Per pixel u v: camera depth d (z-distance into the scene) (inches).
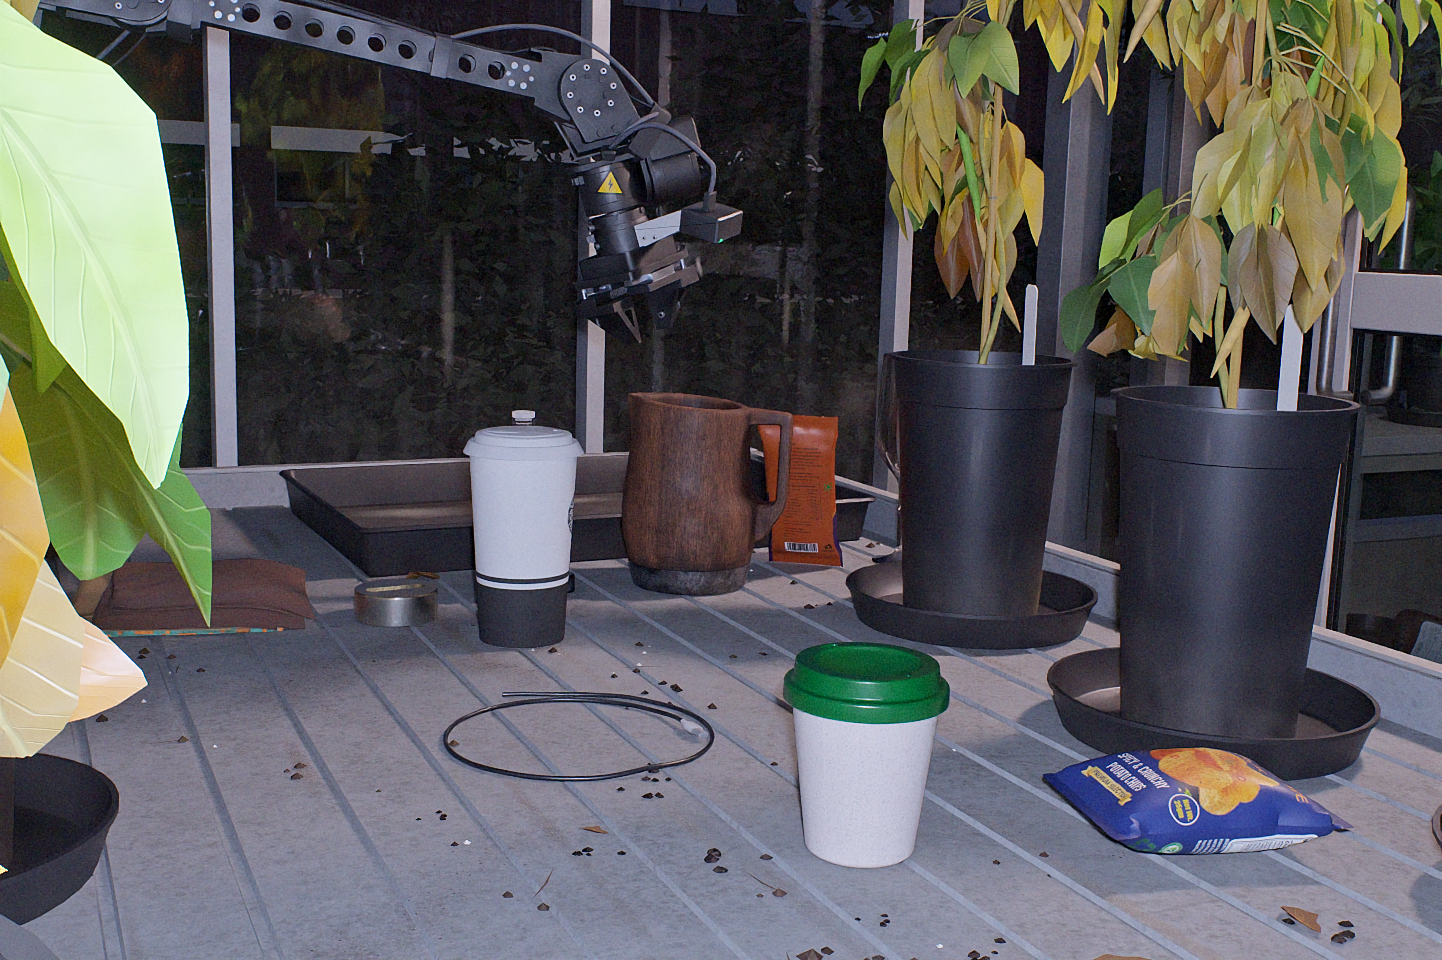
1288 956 28.74
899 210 53.04
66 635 8.31
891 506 67.49
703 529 54.98
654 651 48.35
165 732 39.40
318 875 31.05
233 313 91.40
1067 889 31.43
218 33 88.67
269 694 42.81
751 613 53.57
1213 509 38.42
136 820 33.60
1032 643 49.85
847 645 33.71
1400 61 38.54
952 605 51.20
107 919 29.13
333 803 35.29
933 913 30.13
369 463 73.12
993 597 50.96
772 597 56.02
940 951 28.53
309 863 31.61
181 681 43.77
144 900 29.68
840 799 31.76
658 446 55.21
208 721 40.36
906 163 50.68
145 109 7.03
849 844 31.96
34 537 7.80
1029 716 42.84
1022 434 49.89
